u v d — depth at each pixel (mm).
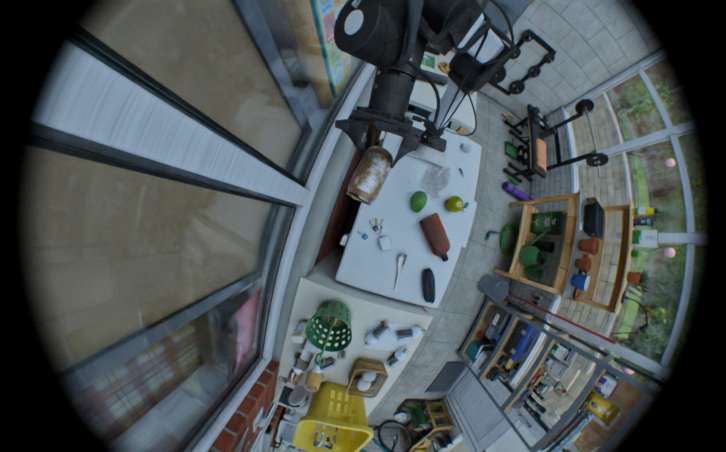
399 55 104
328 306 470
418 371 1378
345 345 410
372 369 447
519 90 1121
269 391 425
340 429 424
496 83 1213
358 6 63
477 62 187
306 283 531
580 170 1273
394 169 608
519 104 1317
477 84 213
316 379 466
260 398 328
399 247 596
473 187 606
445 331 1401
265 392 378
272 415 700
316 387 447
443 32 82
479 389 1025
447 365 1368
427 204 603
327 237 812
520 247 1214
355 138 219
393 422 1282
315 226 552
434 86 123
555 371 404
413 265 593
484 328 1258
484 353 1060
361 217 601
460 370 1361
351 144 564
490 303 1324
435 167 609
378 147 268
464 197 604
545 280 973
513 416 488
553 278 888
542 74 765
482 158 1478
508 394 690
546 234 1115
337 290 539
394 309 527
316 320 487
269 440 506
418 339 521
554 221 917
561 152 991
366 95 573
